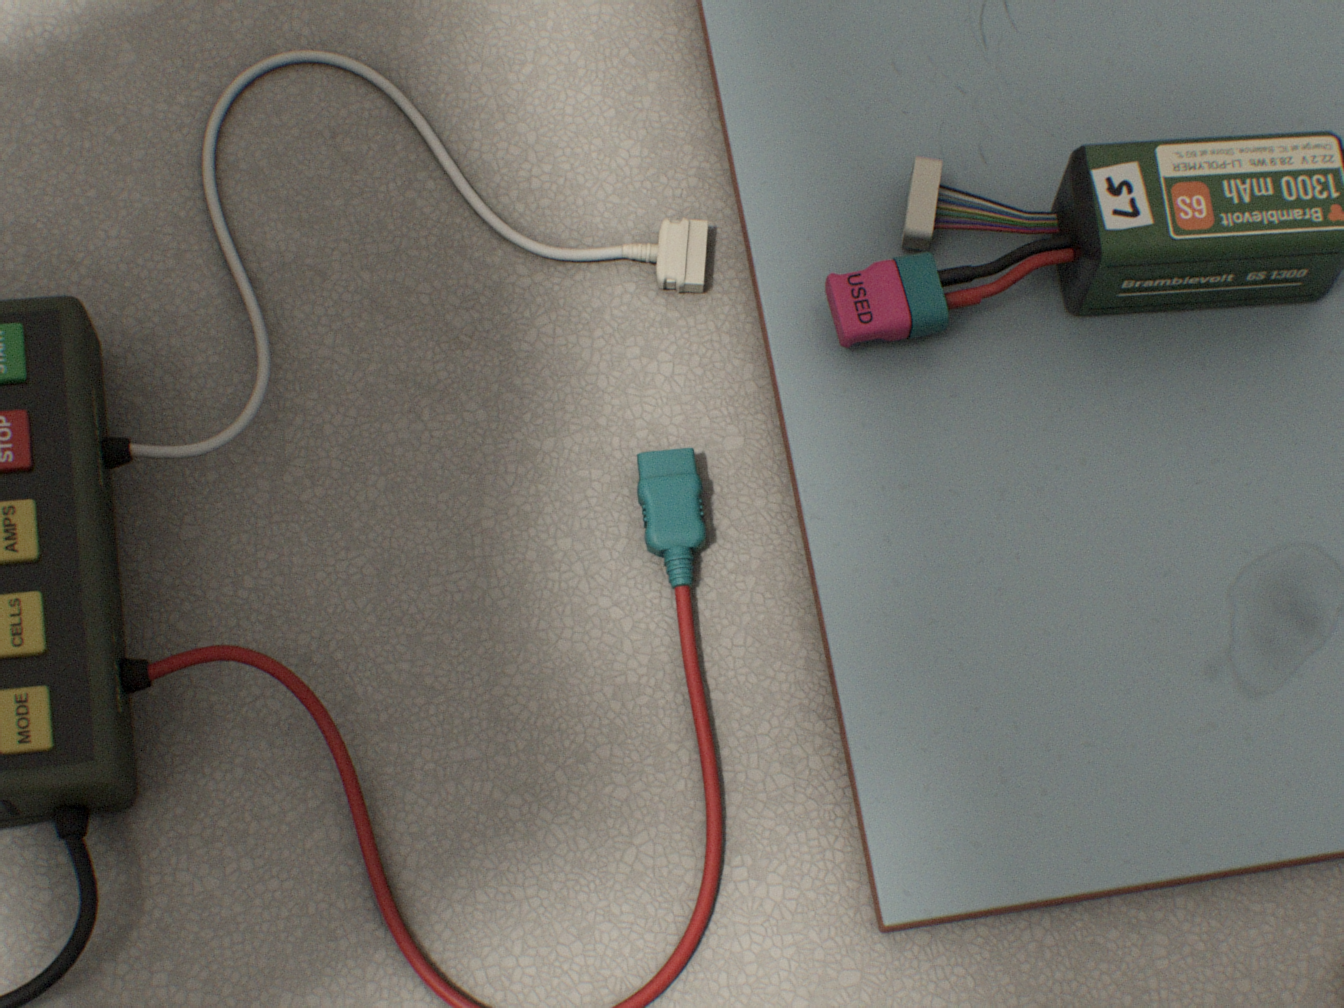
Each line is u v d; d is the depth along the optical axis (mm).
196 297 693
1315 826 640
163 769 645
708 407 686
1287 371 686
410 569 667
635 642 661
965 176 704
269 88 717
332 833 641
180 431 678
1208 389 683
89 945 628
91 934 629
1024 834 637
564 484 677
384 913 630
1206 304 687
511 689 656
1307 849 638
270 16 725
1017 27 722
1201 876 636
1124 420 679
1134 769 644
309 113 714
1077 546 666
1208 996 633
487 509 673
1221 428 679
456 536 670
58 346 648
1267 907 642
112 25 723
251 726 650
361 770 647
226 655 636
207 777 645
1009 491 670
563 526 672
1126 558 665
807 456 672
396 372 687
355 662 657
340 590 664
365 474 676
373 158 710
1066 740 646
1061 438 676
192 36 722
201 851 638
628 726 653
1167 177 661
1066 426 678
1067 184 670
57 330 649
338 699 653
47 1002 623
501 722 652
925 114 711
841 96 712
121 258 696
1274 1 728
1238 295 683
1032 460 674
